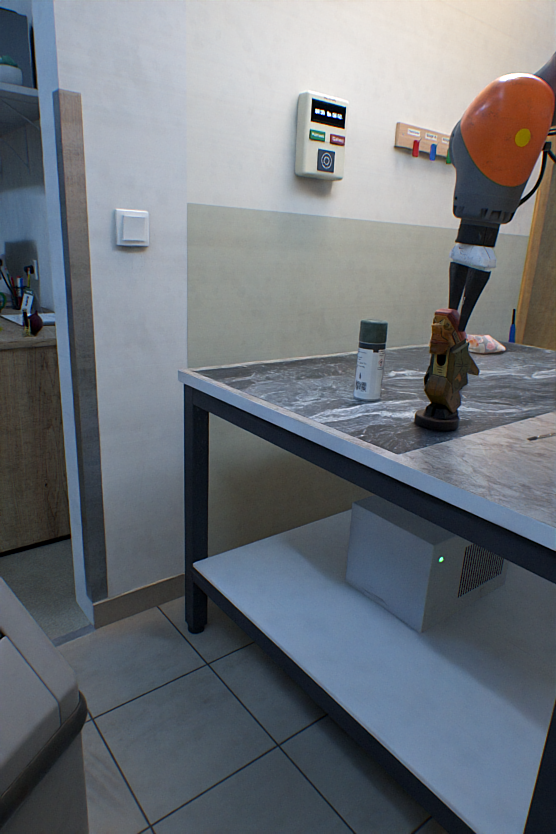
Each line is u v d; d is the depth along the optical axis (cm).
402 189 186.1
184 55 130.6
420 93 179.7
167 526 163.2
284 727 127.5
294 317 171.9
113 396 142.1
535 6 203.4
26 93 180.8
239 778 114.8
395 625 127.6
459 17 181.5
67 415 146.6
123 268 135.0
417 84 177.9
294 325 172.8
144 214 133.6
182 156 136.7
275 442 110.1
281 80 147.8
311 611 131.0
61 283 134.3
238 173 147.2
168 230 139.5
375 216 181.8
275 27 142.8
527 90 78.6
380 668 114.2
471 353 179.5
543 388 135.9
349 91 162.3
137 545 158.5
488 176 83.6
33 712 47.9
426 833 105.8
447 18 178.4
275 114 149.4
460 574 129.1
